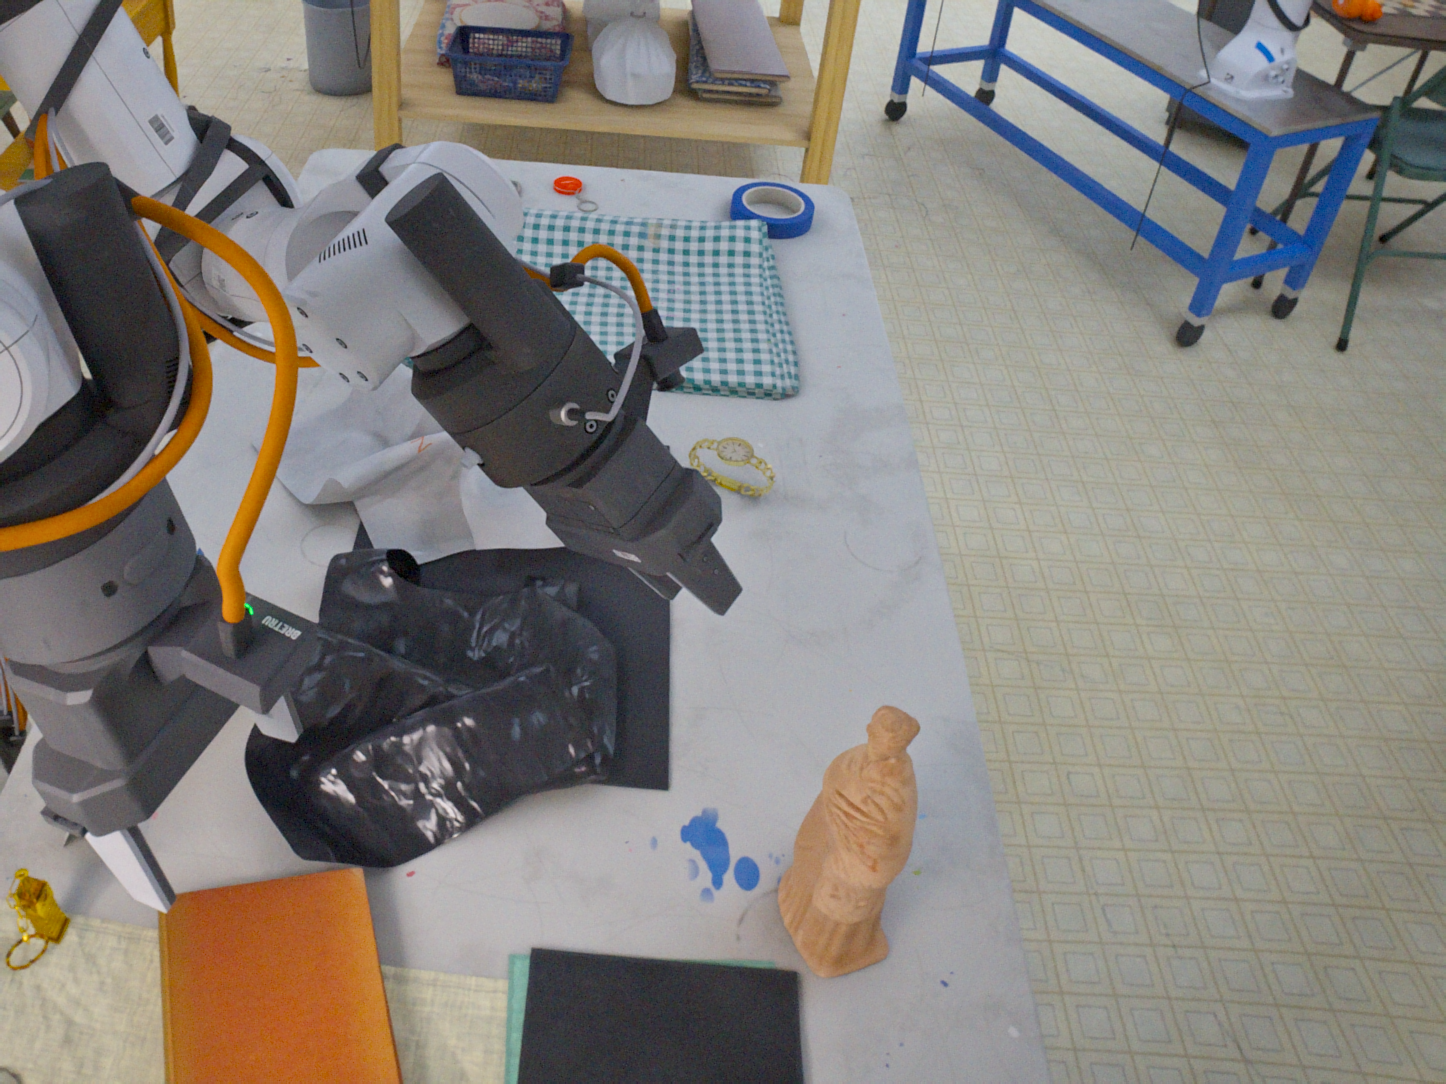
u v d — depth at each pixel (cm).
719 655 97.9
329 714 87.3
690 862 81.9
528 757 85.5
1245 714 174.2
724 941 76.8
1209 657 184.1
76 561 39.5
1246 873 151.6
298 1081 66.1
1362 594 194.6
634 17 286.2
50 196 38.2
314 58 351.0
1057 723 174.5
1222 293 276.3
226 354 131.0
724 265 145.1
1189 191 319.7
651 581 67.4
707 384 126.6
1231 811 159.9
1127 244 294.5
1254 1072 129.9
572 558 106.7
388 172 62.3
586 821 84.8
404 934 77.1
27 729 100.8
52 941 74.8
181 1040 67.9
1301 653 184.0
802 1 335.7
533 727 86.2
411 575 103.5
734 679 95.8
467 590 103.3
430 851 82.6
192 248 75.6
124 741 42.8
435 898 79.5
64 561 39.2
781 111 291.1
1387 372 249.9
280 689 40.8
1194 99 242.5
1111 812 160.8
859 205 307.4
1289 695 176.9
